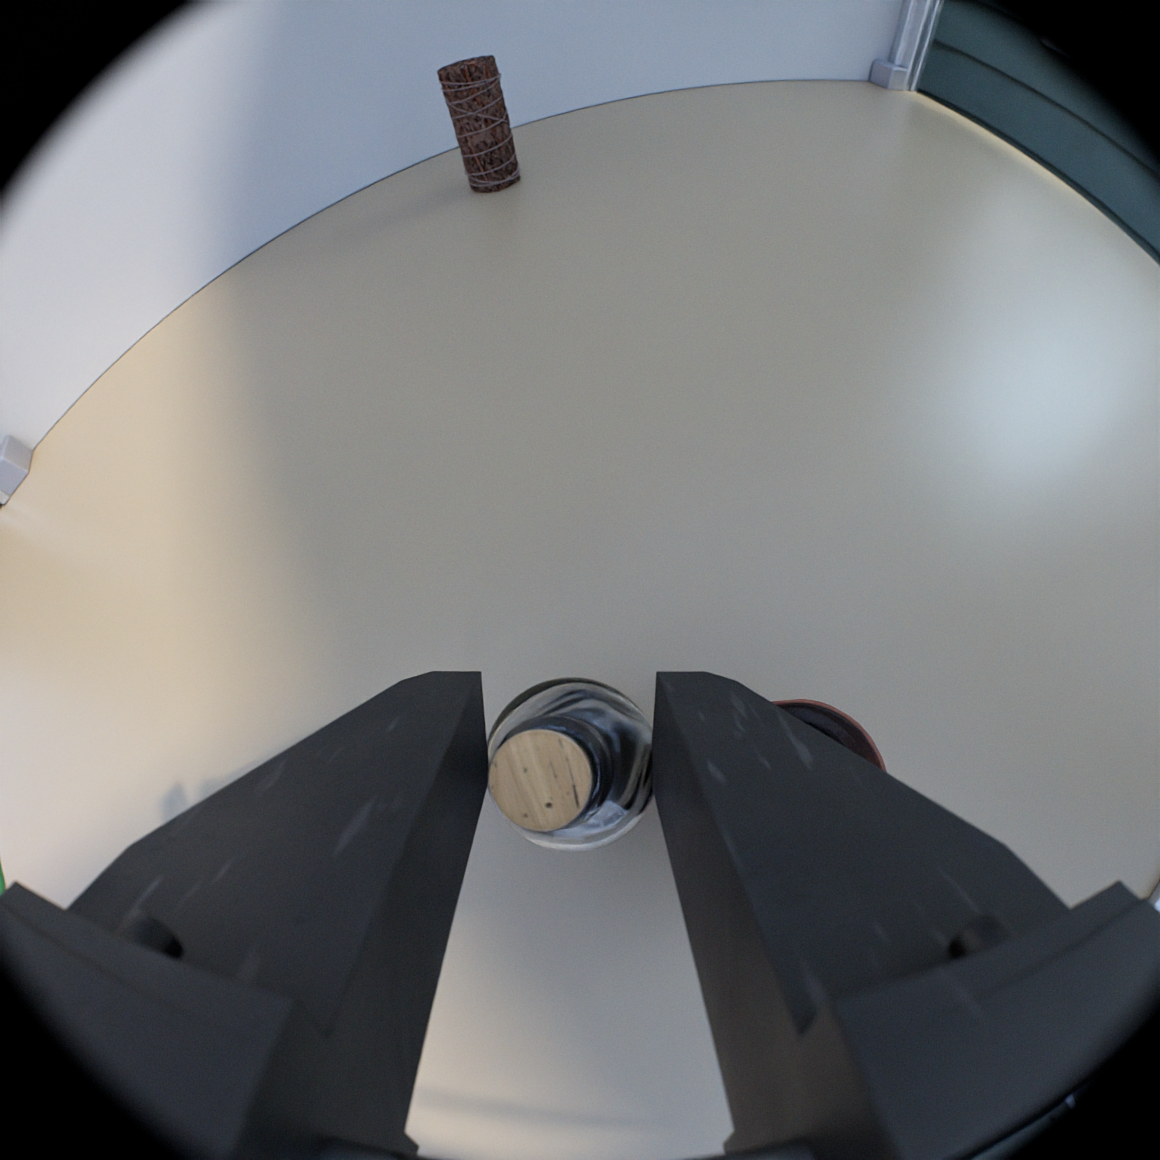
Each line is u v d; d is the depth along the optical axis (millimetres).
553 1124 113
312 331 249
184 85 152
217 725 174
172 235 244
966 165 293
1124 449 180
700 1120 109
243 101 192
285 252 294
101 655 191
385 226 284
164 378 261
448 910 57
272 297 272
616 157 292
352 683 176
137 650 190
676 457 195
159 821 160
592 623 176
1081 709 143
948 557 171
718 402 203
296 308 261
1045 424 189
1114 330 213
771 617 171
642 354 215
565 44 270
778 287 227
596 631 175
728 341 215
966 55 399
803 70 359
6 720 184
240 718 174
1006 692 151
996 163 302
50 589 213
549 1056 124
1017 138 449
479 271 249
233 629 188
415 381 222
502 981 136
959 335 211
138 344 290
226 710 176
